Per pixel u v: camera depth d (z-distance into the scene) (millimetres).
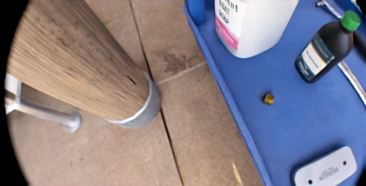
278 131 351
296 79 388
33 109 432
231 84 405
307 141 334
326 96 363
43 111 467
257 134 355
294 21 451
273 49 426
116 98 366
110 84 326
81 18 228
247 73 410
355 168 281
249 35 341
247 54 406
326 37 271
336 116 343
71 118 584
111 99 356
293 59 408
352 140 318
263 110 372
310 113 354
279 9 290
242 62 423
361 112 335
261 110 373
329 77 378
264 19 301
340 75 375
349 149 298
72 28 215
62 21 197
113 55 314
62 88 259
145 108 481
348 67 380
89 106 339
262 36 351
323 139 330
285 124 354
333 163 294
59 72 228
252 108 377
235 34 358
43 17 171
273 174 321
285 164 325
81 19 228
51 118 502
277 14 301
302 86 380
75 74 252
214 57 440
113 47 318
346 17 220
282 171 321
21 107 393
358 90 347
